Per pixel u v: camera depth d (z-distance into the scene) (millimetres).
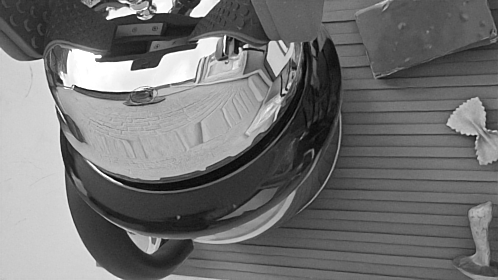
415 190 442
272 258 499
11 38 139
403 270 457
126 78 117
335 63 151
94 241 294
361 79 442
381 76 417
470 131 415
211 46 117
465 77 413
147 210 140
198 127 121
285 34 118
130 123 120
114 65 118
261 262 503
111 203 144
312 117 141
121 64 117
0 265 627
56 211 584
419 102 428
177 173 128
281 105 131
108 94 118
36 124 574
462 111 414
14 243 614
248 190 136
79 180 152
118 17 121
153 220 140
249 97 124
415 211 445
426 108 427
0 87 583
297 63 134
